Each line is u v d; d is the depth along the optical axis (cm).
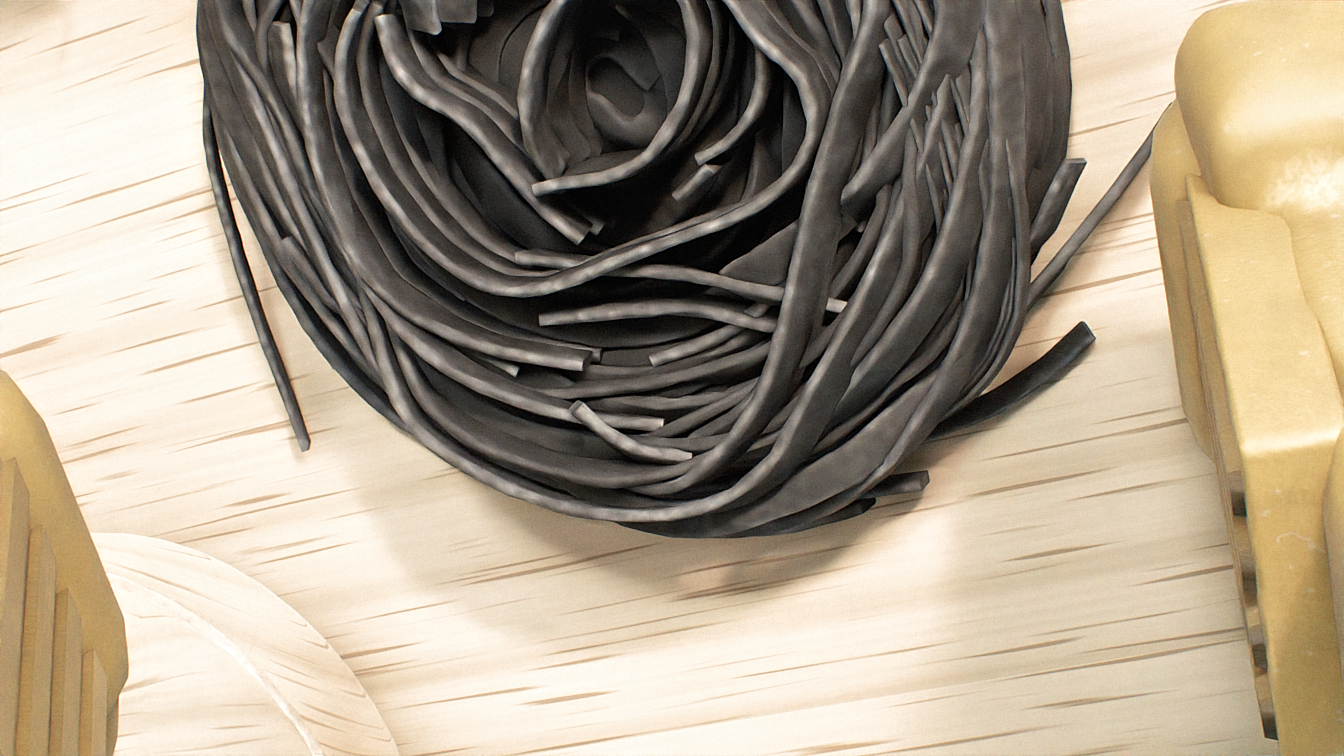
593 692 24.6
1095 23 20.9
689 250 21.8
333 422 25.0
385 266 22.2
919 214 19.9
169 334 25.6
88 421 26.3
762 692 23.8
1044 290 21.1
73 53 25.2
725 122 21.4
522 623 24.8
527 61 20.9
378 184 21.7
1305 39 15.9
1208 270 15.4
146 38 24.8
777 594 23.5
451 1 21.5
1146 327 21.4
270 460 25.5
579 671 24.6
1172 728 22.2
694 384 21.6
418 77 21.7
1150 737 22.3
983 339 20.6
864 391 20.8
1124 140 21.0
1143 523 21.8
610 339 22.0
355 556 25.4
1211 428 16.5
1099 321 21.5
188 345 25.5
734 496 21.0
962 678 22.9
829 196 20.0
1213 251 15.6
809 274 20.2
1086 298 21.5
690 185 21.0
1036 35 20.1
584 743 24.8
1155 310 21.3
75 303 26.0
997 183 19.8
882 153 19.8
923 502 22.6
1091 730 22.6
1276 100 15.7
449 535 24.8
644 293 21.8
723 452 20.9
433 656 25.3
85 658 17.7
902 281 20.1
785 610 23.5
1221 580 21.7
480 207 22.6
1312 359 14.4
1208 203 16.0
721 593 23.7
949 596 22.8
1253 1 16.5
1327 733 14.8
